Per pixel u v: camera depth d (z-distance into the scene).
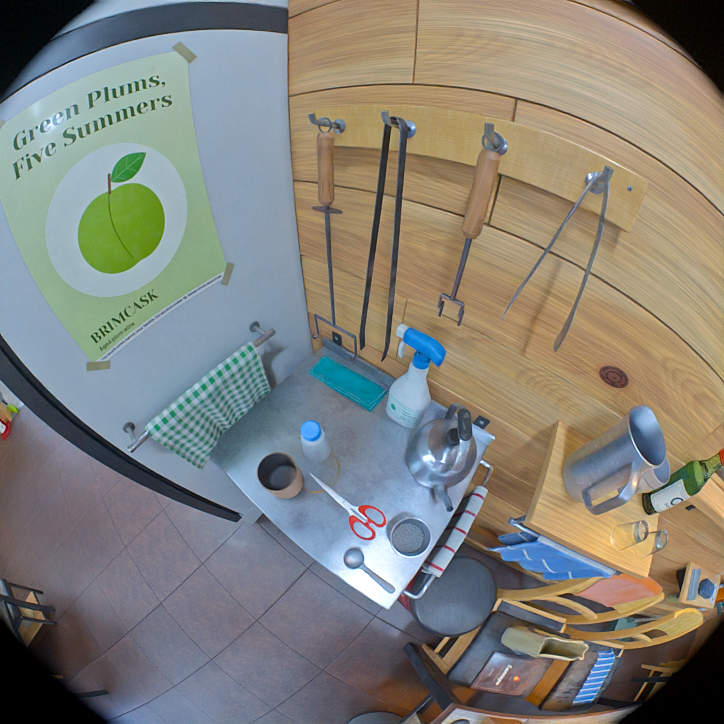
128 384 0.355
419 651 0.636
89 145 0.131
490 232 0.308
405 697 0.495
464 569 0.662
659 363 0.221
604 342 0.278
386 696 0.505
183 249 0.345
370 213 0.406
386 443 0.568
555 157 0.182
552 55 0.100
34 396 0.187
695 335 0.160
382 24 0.160
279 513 0.452
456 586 0.624
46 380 0.206
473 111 0.211
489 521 0.852
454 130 0.229
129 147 0.182
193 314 0.424
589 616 0.379
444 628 0.523
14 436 0.973
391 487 0.501
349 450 0.554
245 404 0.586
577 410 0.368
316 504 0.471
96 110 0.104
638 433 0.243
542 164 0.197
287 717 0.363
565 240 0.247
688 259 0.132
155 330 0.368
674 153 0.078
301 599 0.869
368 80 0.241
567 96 0.130
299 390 0.654
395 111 0.248
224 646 0.623
